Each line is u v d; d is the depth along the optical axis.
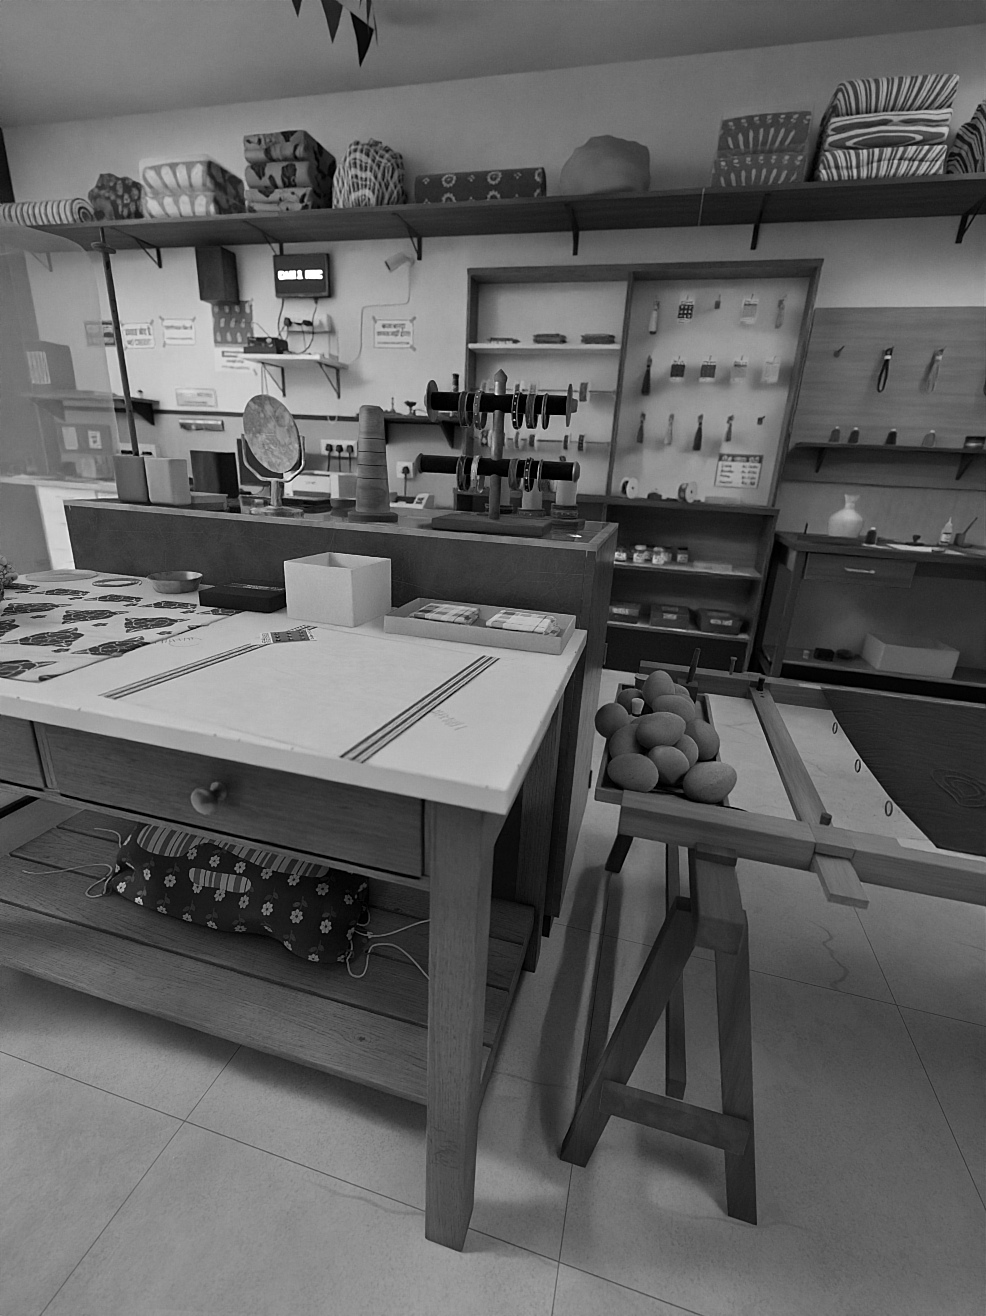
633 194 2.428
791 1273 0.791
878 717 1.121
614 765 0.864
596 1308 0.747
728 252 2.679
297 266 3.154
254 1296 0.741
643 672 1.332
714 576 3.108
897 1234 0.838
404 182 2.943
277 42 2.570
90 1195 0.832
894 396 2.661
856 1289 0.778
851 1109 1.002
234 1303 0.734
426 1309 0.738
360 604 0.990
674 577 3.163
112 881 1.141
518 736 0.621
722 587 3.114
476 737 0.614
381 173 2.698
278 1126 0.930
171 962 1.002
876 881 0.709
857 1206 0.868
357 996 0.958
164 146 3.200
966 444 2.581
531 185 2.581
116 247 3.399
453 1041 0.674
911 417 2.668
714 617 2.944
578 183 2.518
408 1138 0.923
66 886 1.160
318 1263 0.775
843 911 1.465
